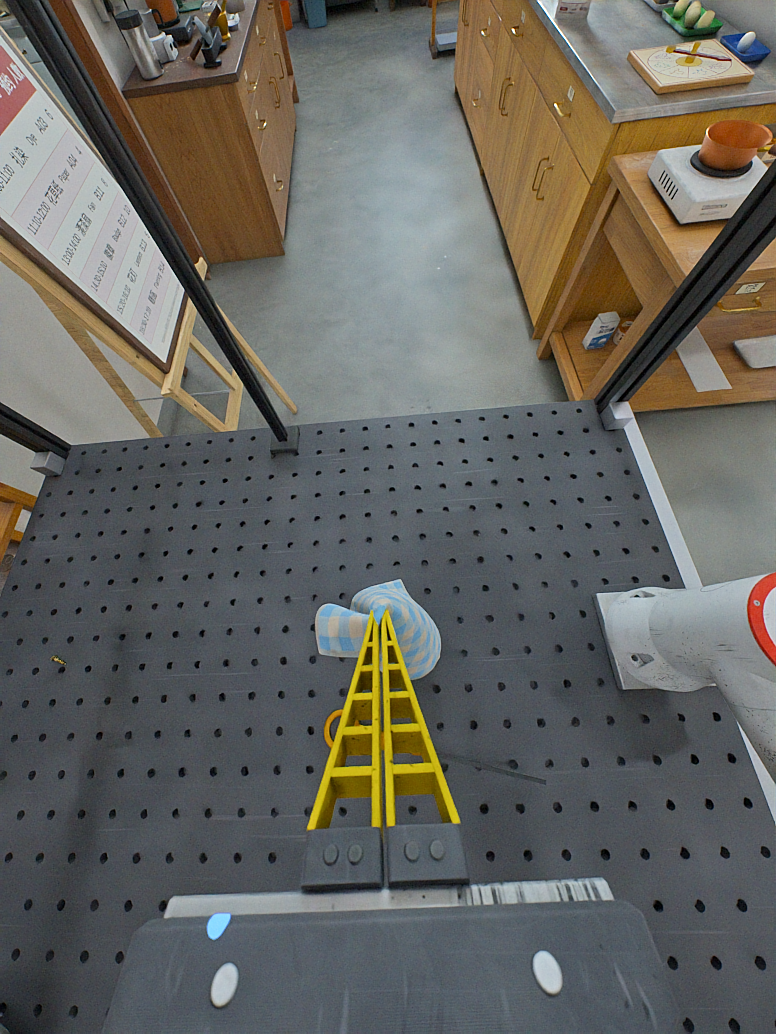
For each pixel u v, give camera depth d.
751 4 1.135
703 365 1.478
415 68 3.287
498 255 2.128
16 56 0.678
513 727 0.481
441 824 0.099
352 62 3.469
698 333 1.547
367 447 0.684
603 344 1.545
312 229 2.400
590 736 0.469
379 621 0.175
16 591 0.624
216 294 2.213
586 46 1.226
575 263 1.377
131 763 0.503
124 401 1.319
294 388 1.849
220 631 0.566
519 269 1.891
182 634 0.569
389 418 0.702
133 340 0.853
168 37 1.655
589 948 0.073
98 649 0.571
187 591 0.597
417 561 0.583
